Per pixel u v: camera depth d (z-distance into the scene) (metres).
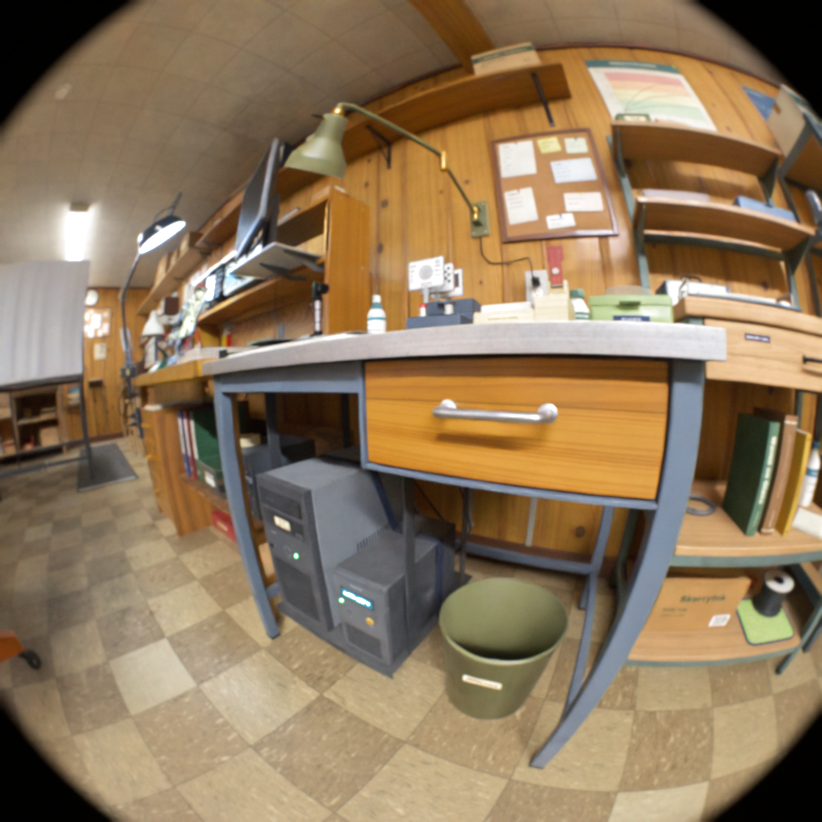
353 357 0.331
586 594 0.740
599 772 0.222
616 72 0.489
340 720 0.439
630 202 0.638
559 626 0.467
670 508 0.201
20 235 0.721
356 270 0.974
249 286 1.133
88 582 0.624
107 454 2.384
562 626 0.449
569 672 0.528
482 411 0.252
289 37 0.529
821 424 0.354
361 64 0.808
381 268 1.216
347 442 0.902
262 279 1.070
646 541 0.219
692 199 0.439
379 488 0.705
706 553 0.349
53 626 0.331
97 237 1.599
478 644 0.616
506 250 0.946
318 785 0.259
